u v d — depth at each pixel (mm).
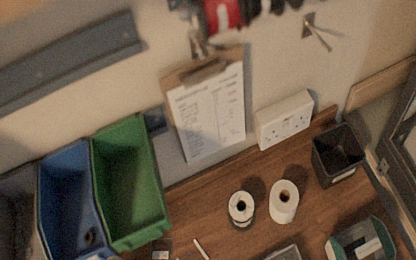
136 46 430
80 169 530
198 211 747
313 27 605
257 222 732
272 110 703
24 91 386
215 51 528
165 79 486
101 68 423
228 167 776
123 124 512
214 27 355
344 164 806
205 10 343
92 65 412
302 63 666
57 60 386
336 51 697
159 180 510
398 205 750
